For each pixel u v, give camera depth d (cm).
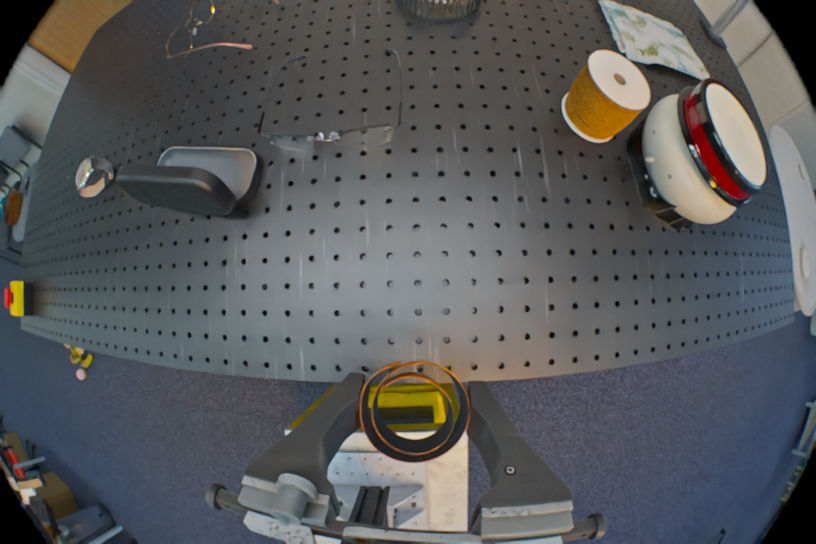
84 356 112.2
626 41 27.4
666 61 26.6
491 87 29.2
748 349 91.7
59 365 113.9
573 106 26.2
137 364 109.2
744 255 25.8
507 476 11.6
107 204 31.6
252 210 29.7
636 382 96.6
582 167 28.0
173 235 30.2
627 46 27.7
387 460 54.0
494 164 28.6
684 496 88.8
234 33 32.1
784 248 24.9
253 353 28.7
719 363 93.3
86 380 111.3
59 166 33.9
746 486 81.4
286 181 29.7
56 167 34.1
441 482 54.0
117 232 31.3
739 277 25.7
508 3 30.0
